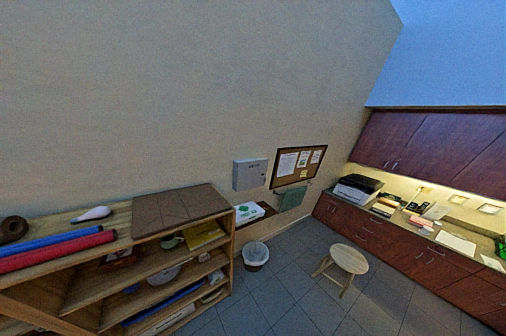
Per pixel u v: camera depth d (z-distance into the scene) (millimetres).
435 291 1448
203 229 829
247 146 938
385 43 1160
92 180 591
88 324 575
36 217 537
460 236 1378
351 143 1817
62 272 530
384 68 1313
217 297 1224
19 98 406
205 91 646
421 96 1182
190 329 1080
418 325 1205
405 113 1445
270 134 993
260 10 602
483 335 1176
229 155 897
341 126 1463
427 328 1191
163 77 546
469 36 958
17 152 452
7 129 421
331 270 1597
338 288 1428
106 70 464
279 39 703
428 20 1068
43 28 373
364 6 871
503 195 1132
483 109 1122
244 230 1483
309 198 2009
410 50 1169
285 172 1320
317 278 1504
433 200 1658
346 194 1917
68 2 373
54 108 447
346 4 800
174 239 713
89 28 409
